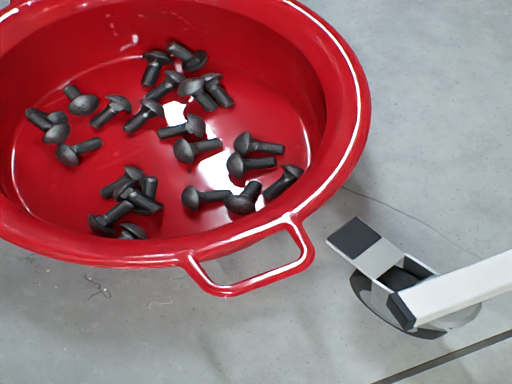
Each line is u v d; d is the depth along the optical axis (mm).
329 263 1004
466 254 1005
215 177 1050
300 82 1058
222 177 1049
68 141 1075
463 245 1010
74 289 999
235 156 1029
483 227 1018
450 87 1099
